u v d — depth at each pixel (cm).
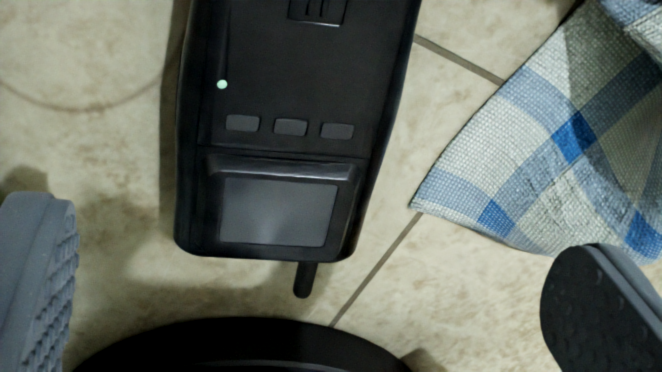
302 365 25.0
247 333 25.5
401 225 24.4
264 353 24.8
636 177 20.0
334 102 17.7
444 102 21.3
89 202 21.8
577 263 12.6
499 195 23.2
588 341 11.9
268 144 18.2
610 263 12.0
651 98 20.9
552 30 20.2
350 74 17.2
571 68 20.9
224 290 25.3
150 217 22.6
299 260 21.1
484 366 31.0
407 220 24.3
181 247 20.3
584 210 21.2
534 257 26.6
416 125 21.8
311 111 17.7
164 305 25.4
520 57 20.6
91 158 20.7
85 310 25.0
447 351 29.7
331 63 16.9
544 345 30.7
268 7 15.7
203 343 25.0
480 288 27.3
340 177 18.8
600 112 21.6
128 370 24.6
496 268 26.7
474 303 27.8
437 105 21.4
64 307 10.2
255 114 17.6
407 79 20.6
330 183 18.8
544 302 13.6
